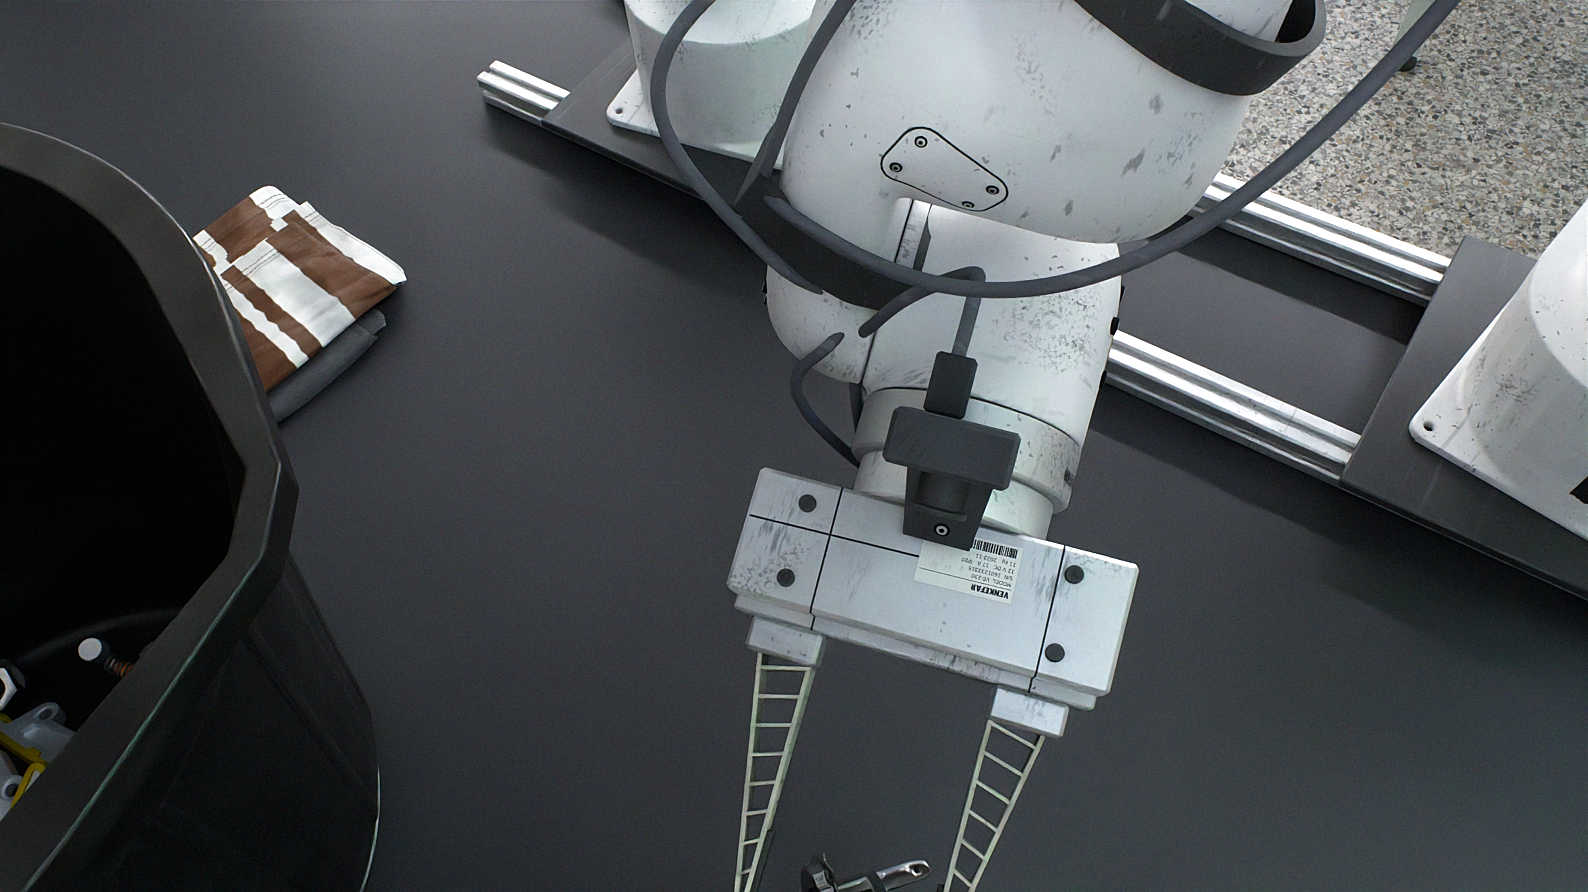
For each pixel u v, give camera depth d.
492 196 0.724
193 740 0.314
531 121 0.753
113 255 0.362
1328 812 0.493
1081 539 0.569
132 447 0.476
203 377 0.314
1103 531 0.571
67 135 0.783
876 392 0.408
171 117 0.785
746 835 0.403
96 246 0.368
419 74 0.791
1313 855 0.484
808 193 0.358
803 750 0.523
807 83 0.342
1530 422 0.509
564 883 0.500
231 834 0.353
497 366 0.652
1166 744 0.513
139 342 0.405
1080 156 0.317
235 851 0.357
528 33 0.806
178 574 0.550
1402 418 0.562
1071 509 0.579
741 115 0.668
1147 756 0.511
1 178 0.371
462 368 0.653
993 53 0.309
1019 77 0.308
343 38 0.817
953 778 0.512
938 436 0.329
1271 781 0.502
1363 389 0.604
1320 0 0.315
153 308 0.361
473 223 0.712
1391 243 0.627
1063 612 0.381
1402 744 0.506
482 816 0.517
